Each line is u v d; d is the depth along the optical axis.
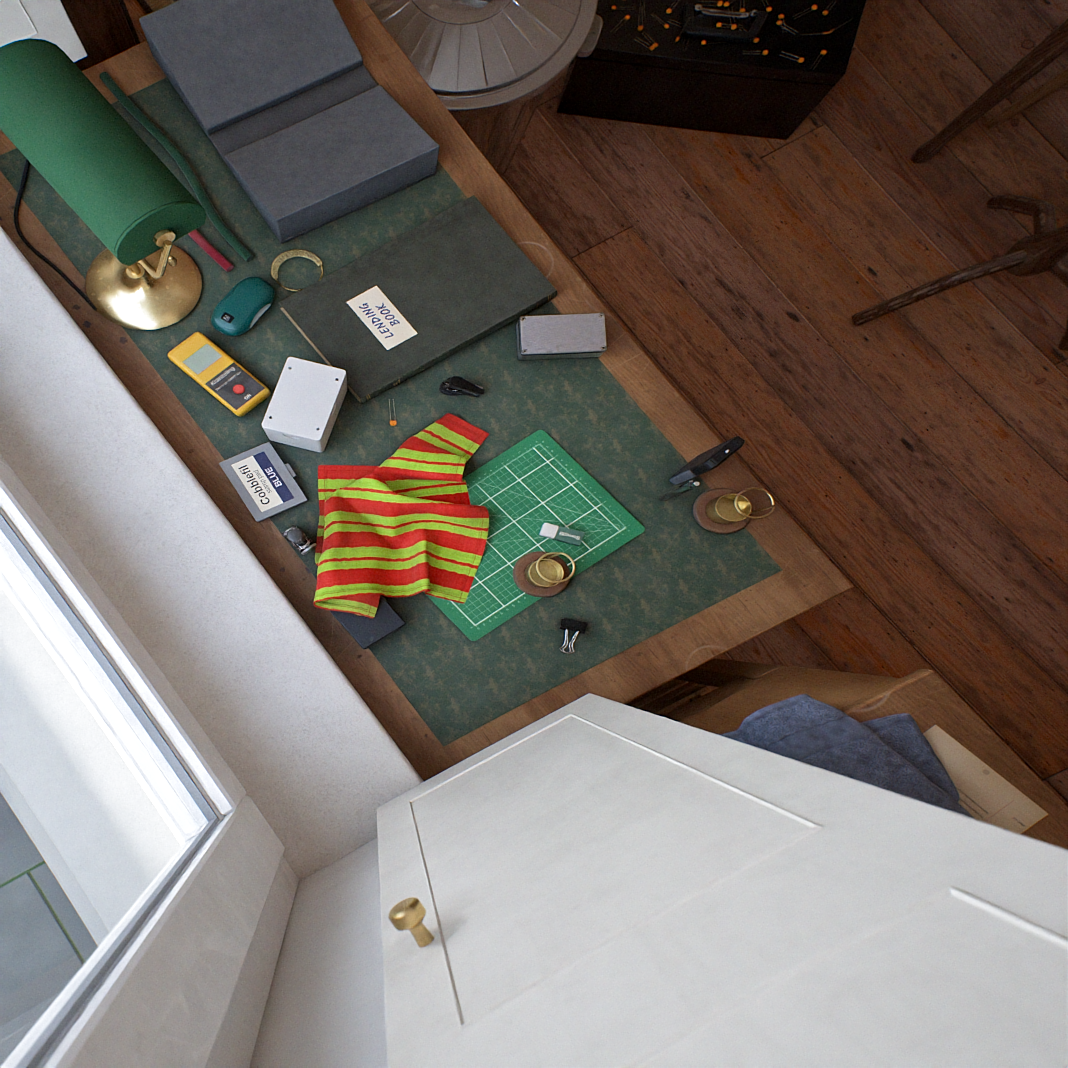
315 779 1.099
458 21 1.568
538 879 0.604
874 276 2.060
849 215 2.082
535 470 1.228
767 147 2.108
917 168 2.097
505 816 0.776
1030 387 2.020
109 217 0.923
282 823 1.093
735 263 2.068
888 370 2.027
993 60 2.132
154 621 1.130
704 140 2.112
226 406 1.228
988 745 0.928
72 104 0.932
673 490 1.151
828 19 1.907
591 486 1.224
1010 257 1.847
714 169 2.101
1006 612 1.946
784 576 1.208
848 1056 0.327
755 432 2.007
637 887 0.520
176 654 1.123
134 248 0.951
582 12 1.619
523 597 1.200
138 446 1.165
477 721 1.178
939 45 2.139
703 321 2.047
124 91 1.317
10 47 0.939
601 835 0.623
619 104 2.061
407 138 1.239
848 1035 0.336
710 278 2.063
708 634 1.197
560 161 2.107
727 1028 0.369
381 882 0.779
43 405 1.174
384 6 1.587
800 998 0.365
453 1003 0.502
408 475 1.207
